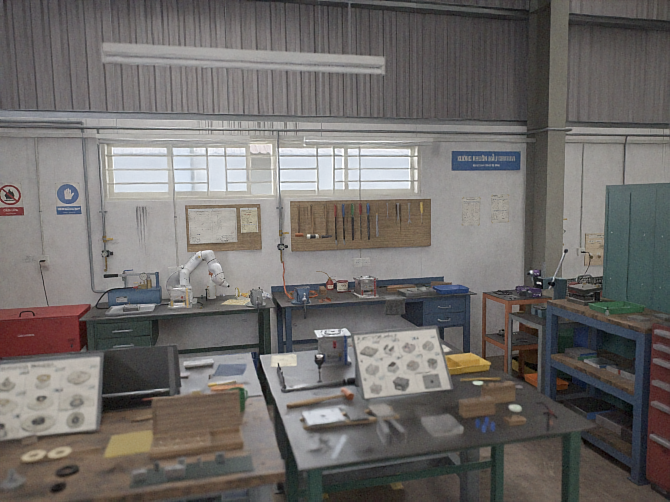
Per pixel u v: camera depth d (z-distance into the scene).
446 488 3.099
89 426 2.076
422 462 3.047
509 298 4.486
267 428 2.084
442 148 5.280
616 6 5.772
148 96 4.698
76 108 4.566
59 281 4.534
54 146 4.427
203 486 1.691
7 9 4.390
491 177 5.443
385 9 5.120
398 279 5.290
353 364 2.932
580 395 4.100
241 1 4.836
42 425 2.047
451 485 3.131
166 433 1.982
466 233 5.433
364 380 2.385
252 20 4.854
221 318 4.902
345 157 5.099
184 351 4.769
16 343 3.950
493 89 5.508
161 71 4.705
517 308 5.663
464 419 2.135
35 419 2.053
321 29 5.015
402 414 2.195
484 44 5.451
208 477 1.722
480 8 5.311
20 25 4.405
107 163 4.622
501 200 5.494
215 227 4.786
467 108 5.457
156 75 4.698
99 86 4.604
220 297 4.772
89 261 4.577
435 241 5.356
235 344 4.956
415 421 2.124
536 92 5.453
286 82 4.985
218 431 2.019
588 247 5.792
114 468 1.791
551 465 3.342
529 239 5.606
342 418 2.102
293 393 2.455
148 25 4.664
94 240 4.571
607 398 3.984
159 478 1.714
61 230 4.500
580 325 4.039
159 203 4.673
